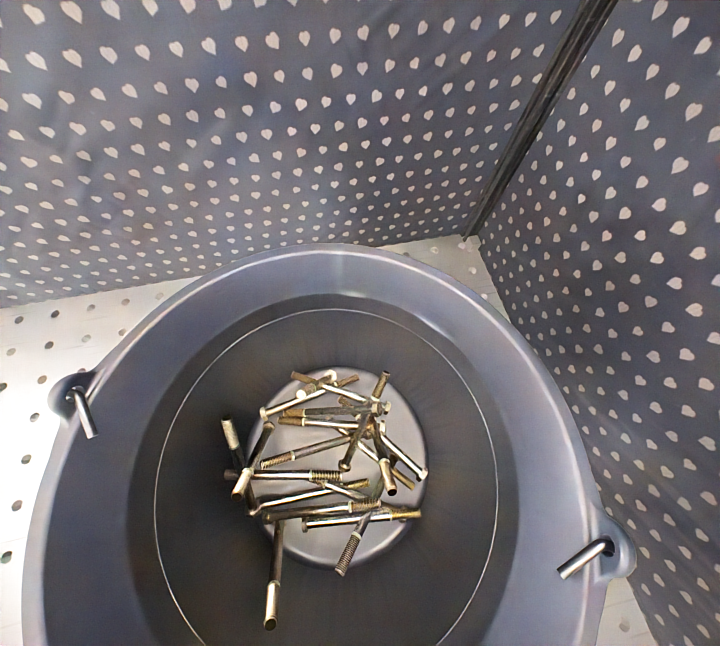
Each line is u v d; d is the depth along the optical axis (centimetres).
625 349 29.0
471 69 28.4
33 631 14.1
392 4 22.9
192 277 48.0
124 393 20.0
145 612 17.6
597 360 32.3
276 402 40.3
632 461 30.4
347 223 44.1
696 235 22.1
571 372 36.1
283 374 38.2
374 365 39.1
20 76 22.2
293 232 43.5
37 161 27.7
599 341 31.6
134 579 18.2
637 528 31.3
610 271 29.0
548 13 25.6
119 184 31.4
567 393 37.4
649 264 25.5
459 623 19.3
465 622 19.0
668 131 22.5
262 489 36.2
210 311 23.0
